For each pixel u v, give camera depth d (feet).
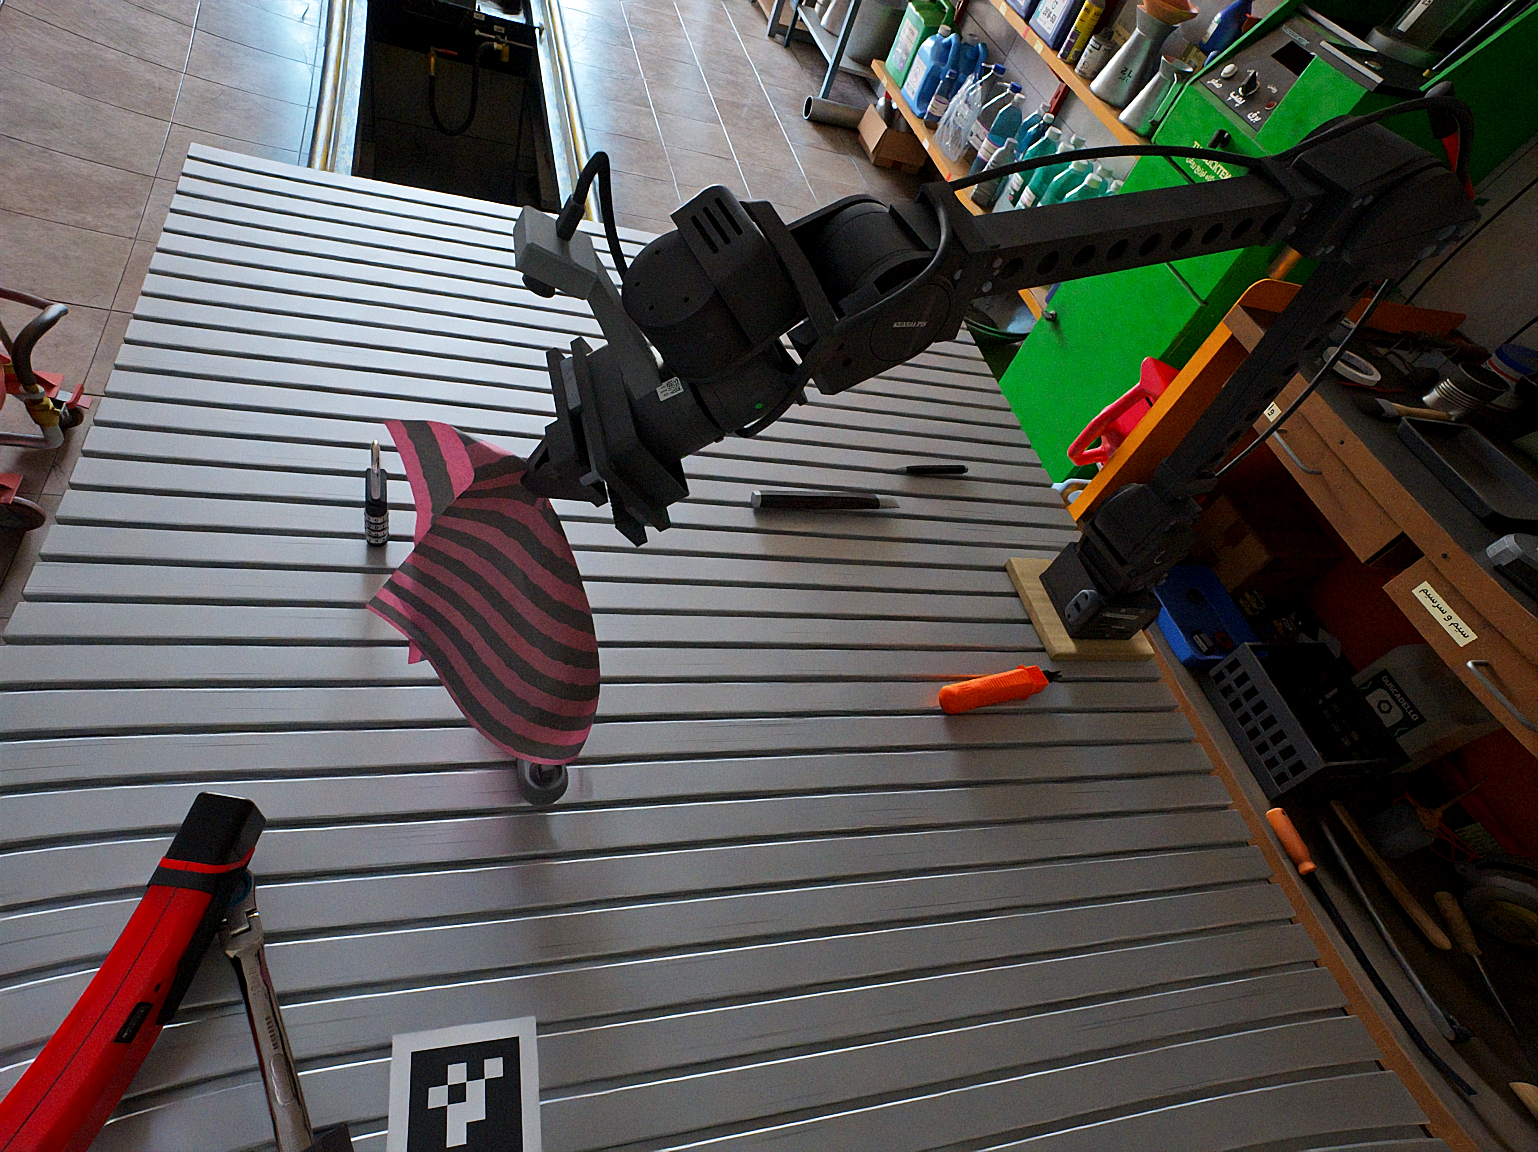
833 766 2.739
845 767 2.751
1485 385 5.338
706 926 2.300
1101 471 6.774
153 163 7.620
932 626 3.279
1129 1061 2.433
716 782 2.573
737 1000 2.247
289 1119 1.770
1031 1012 2.476
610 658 2.733
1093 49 8.784
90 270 6.617
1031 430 8.417
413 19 12.012
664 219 9.799
